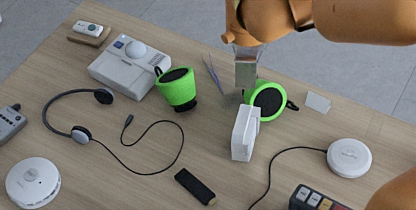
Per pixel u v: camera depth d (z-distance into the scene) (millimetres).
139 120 1333
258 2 870
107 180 1242
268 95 1265
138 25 1517
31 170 1218
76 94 1389
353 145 1232
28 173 1214
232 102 1349
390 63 2498
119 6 2804
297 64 2523
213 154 1267
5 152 1300
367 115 1306
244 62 1001
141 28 1510
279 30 877
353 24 701
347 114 1311
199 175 1237
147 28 1508
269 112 1282
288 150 1262
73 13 1557
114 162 1268
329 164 1220
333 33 748
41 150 1298
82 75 1424
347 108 1321
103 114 1349
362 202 1179
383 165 1227
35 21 2773
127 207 1201
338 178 1215
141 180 1238
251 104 1256
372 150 1251
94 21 1535
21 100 1387
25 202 1191
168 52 1454
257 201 1189
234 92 1366
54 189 1211
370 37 693
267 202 1190
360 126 1290
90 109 1359
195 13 2746
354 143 1235
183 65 1425
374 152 1248
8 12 2821
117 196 1218
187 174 1228
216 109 1339
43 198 1197
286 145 1270
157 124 1323
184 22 2715
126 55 1400
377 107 2363
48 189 1200
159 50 1460
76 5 2824
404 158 1235
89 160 1275
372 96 2398
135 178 1241
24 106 1376
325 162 1239
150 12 2767
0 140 1296
